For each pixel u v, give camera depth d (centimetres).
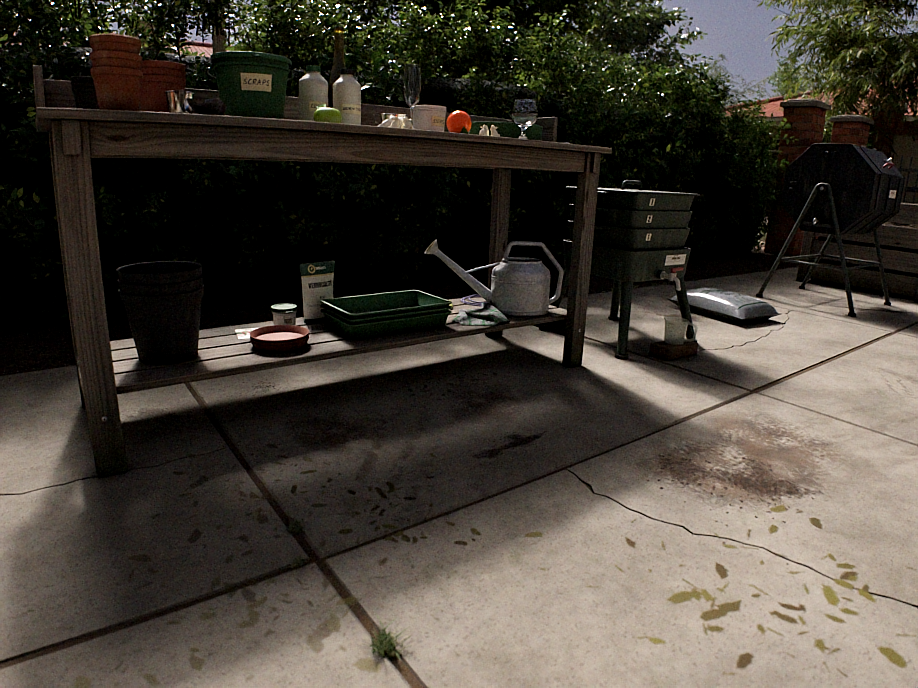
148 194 258.3
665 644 89.5
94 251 118.9
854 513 127.2
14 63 206.3
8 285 237.0
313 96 174.5
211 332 179.2
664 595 100.8
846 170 331.6
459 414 176.0
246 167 282.7
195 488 128.6
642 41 1890.2
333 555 109.3
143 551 105.9
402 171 339.0
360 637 89.0
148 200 259.2
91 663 79.6
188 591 96.5
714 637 90.9
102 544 106.8
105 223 251.7
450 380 204.5
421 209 352.3
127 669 79.3
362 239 335.2
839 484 140.2
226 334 177.9
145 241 264.8
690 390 203.3
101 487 126.2
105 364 125.2
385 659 85.0
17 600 90.2
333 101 182.2
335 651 86.0
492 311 211.5
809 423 177.5
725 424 174.5
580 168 202.4
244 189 275.6
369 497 129.0
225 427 160.0
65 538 107.5
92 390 124.7
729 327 295.9
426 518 122.6
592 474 142.9
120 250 259.6
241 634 88.0
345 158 149.7
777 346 264.3
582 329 221.5
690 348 243.0
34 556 101.5
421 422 169.3
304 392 188.0
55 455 138.5
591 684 81.8
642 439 163.3
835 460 153.1
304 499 126.4
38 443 143.9
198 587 97.6
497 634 91.0
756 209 589.2
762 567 108.6
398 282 361.0
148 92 142.9
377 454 149.0
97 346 123.4
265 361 154.5
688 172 506.3
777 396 200.3
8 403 166.8
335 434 158.6
